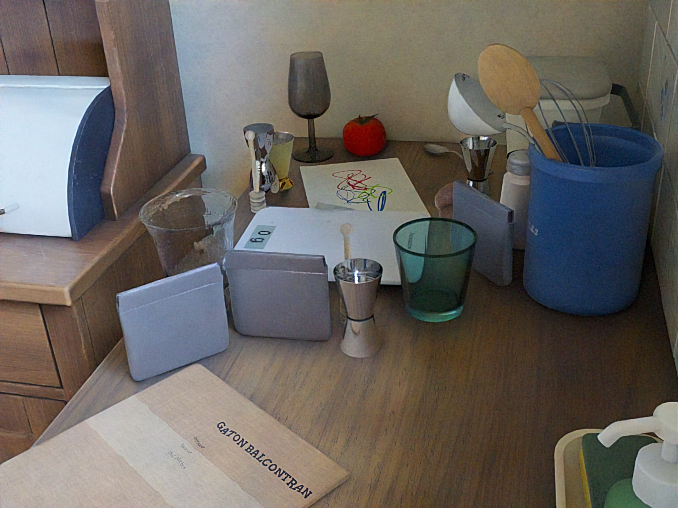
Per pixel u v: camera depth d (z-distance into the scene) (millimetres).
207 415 684
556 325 784
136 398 709
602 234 747
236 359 761
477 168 1000
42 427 1150
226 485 609
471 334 778
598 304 784
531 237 802
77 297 1003
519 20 1152
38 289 991
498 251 826
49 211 1084
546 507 579
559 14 1135
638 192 734
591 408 672
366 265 751
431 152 1187
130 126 1158
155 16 1208
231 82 1308
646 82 1040
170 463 634
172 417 684
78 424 682
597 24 1129
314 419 678
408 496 595
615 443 585
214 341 761
